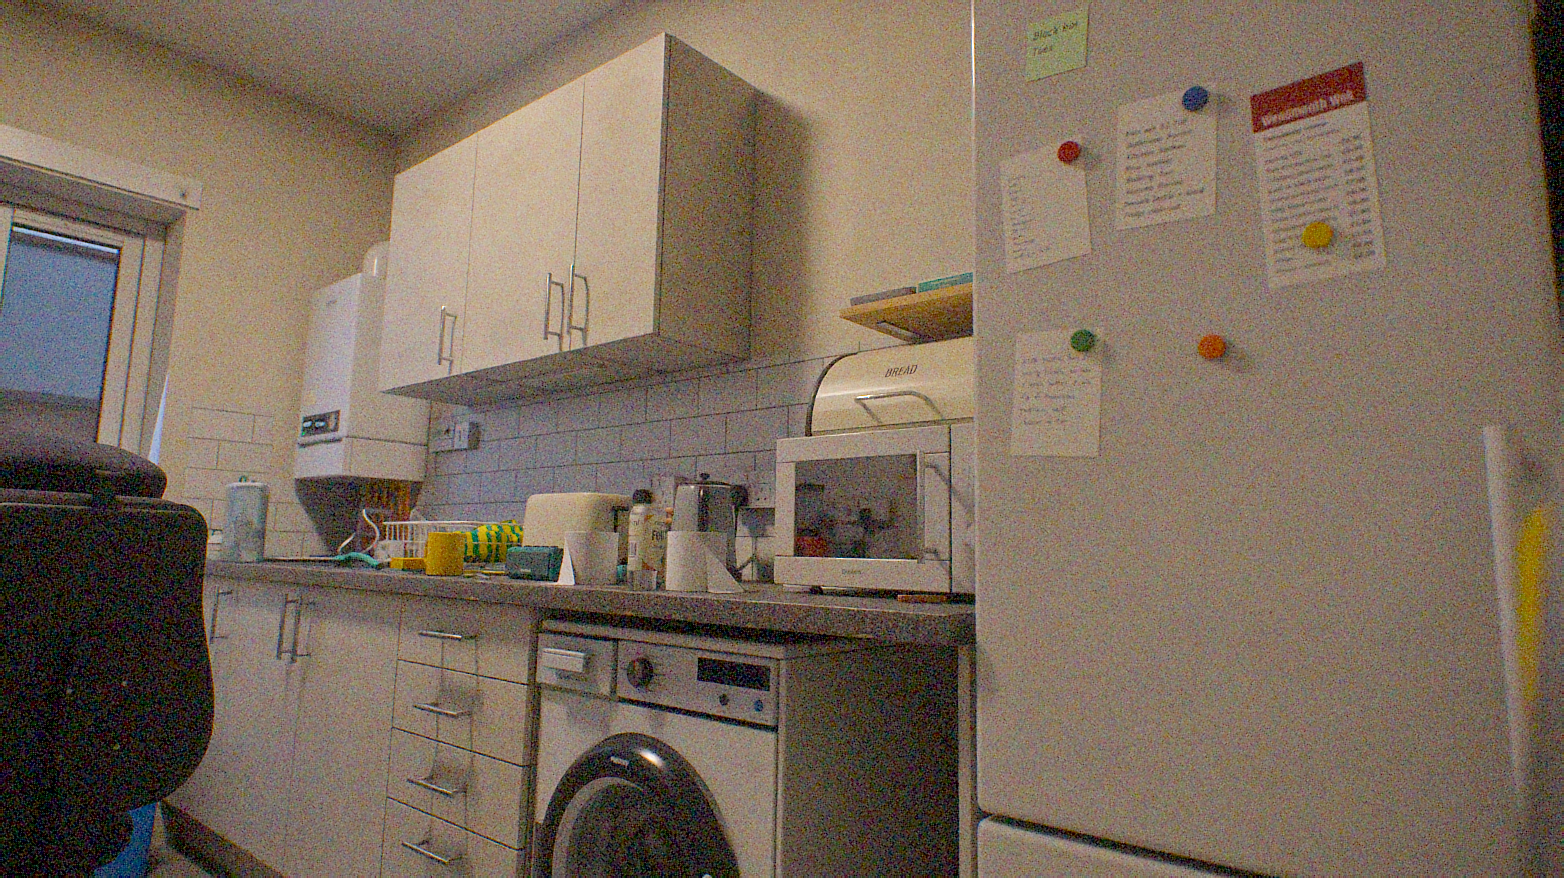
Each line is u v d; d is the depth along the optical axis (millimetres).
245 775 2397
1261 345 879
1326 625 816
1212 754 864
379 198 3523
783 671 1266
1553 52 999
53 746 1356
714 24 2398
